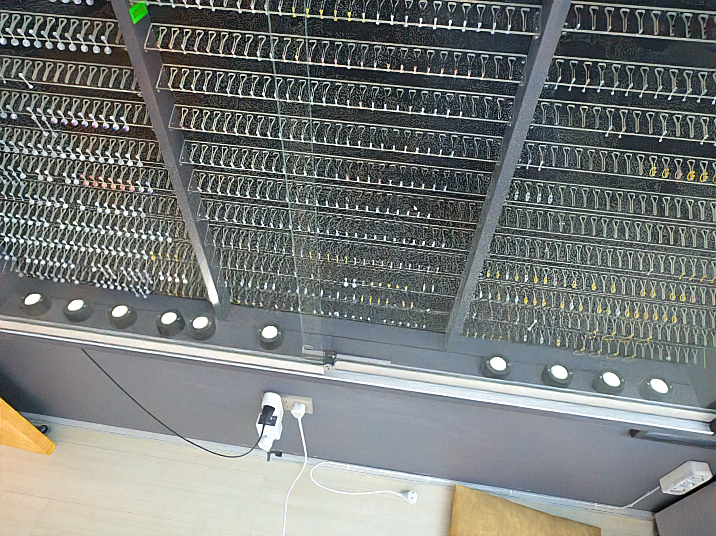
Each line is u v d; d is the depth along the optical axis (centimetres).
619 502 155.5
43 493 159.3
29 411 174.3
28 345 133.2
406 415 131.0
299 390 129.2
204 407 147.6
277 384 128.5
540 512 152.9
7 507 155.9
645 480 139.6
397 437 142.9
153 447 171.2
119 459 167.9
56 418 174.3
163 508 157.1
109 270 93.7
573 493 155.5
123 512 155.9
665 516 146.9
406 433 139.8
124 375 138.7
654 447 123.5
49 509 155.9
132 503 157.9
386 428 139.3
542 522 149.1
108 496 159.2
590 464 137.0
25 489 160.0
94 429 173.9
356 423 139.8
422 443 143.5
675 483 129.6
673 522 142.8
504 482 157.3
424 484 164.4
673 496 145.3
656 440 116.1
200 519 155.1
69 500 158.0
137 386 143.2
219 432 161.7
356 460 162.3
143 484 162.2
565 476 146.1
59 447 170.3
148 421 163.9
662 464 130.2
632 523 158.0
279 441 159.7
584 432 123.1
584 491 152.9
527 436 129.6
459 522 148.6
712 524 126.9
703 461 125.3
